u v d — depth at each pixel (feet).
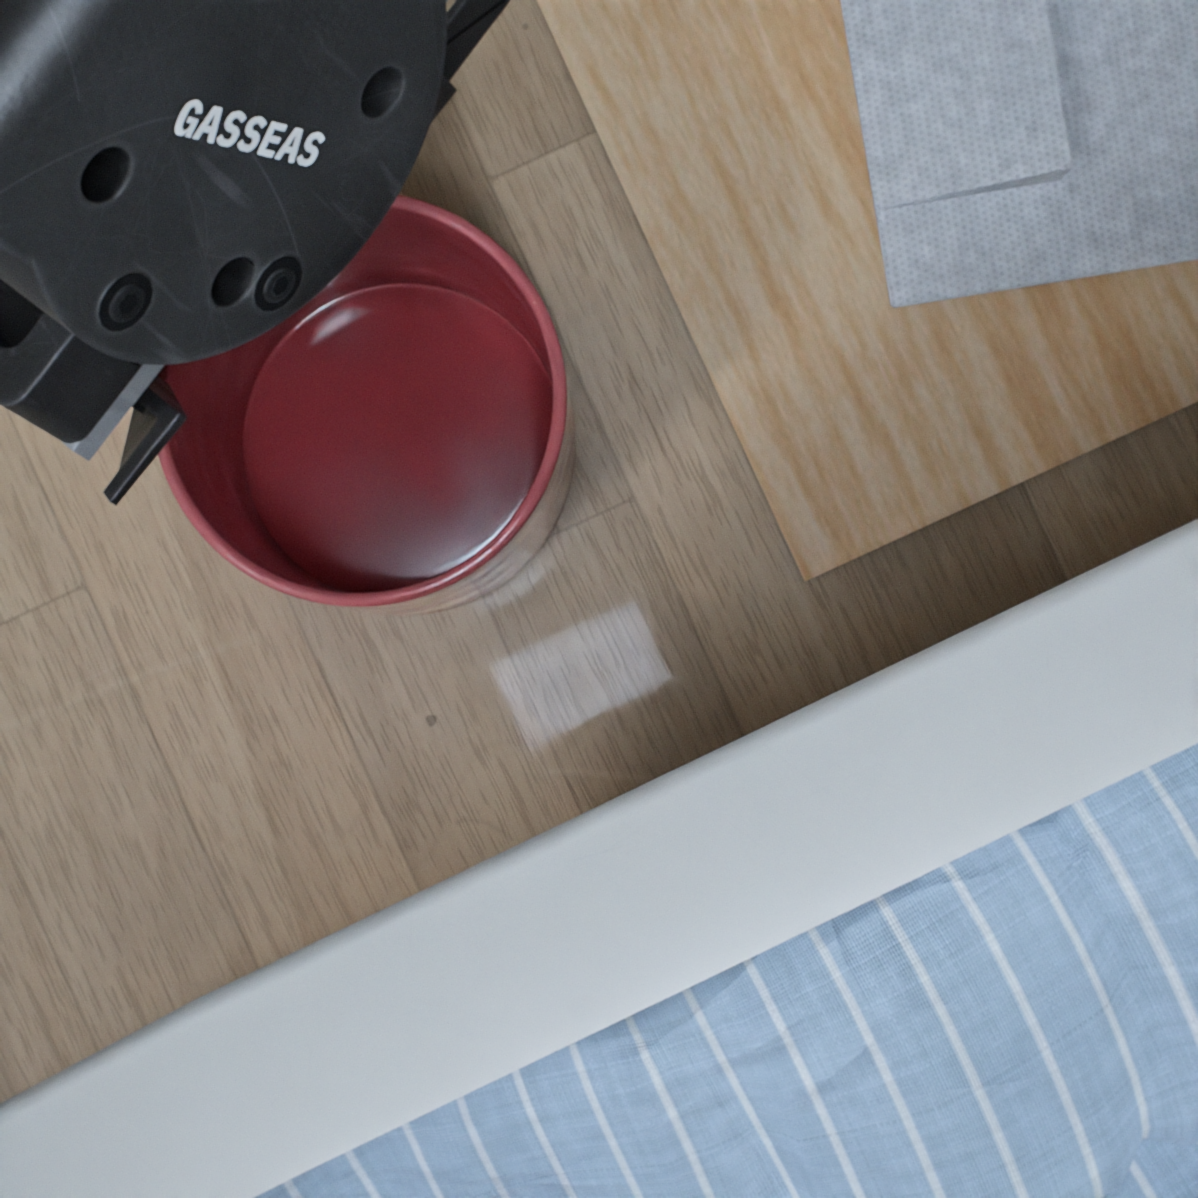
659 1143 1.004
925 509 1.766
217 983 1.764
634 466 1.774
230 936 1.765
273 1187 0.985
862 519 1.767
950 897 0.977
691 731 1.766
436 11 0.882
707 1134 1.009
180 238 0.847
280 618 1.773
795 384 1.771
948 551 1.769
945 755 0.914
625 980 0.912
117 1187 0.912
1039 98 1.724
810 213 1.775
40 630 1.775
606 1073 0.993
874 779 0.914
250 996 0.914
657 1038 1.000
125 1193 0.912
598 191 1.781
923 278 1.763
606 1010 0.912
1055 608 0.915
